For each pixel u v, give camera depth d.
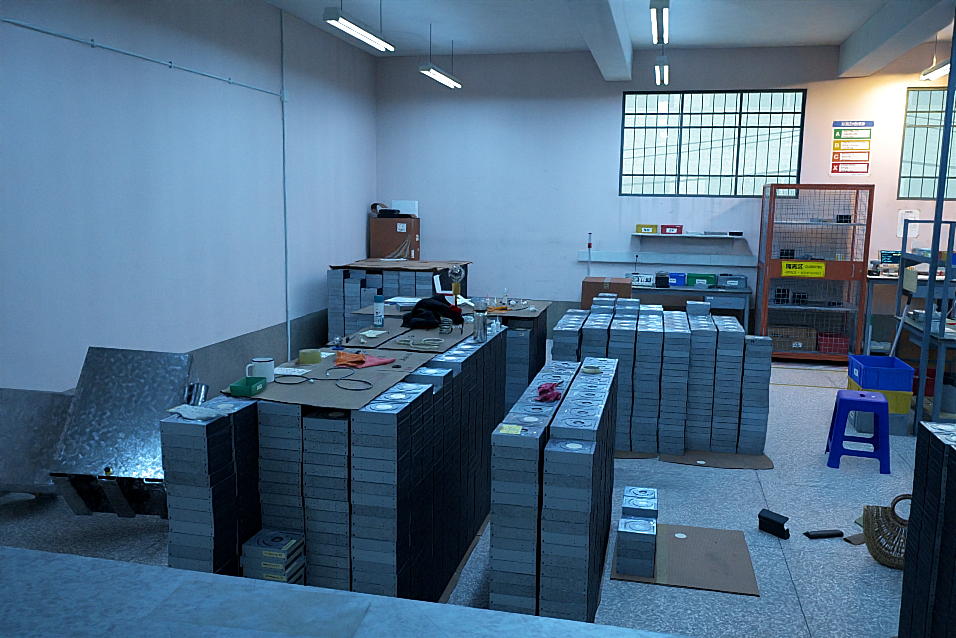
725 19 7.654
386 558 2.844
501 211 9.894
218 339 6.730
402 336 4.211
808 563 3.873
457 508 3.686
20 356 4.652
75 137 4.995
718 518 4.408
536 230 9.829
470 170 9.909
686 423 5.575
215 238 6.609
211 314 6.607
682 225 9.259
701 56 9.123
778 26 7.922
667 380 5.400
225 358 6.845
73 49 4.942
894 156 8.822
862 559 3.926
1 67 4.419
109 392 4.069
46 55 4.732
